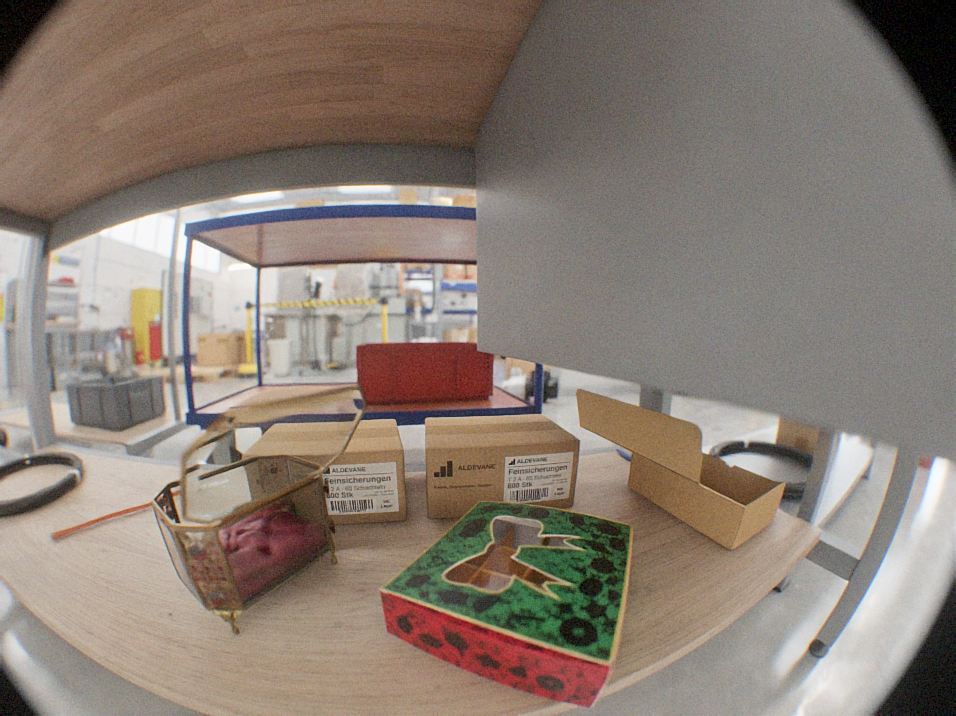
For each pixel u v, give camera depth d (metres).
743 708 0.140
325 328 3.656
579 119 0.202
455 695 0.162
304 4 0.181
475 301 5.893
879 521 0.128
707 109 0.092
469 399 0.974
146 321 5.756
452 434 0.474
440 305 5.658
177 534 0.168
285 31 0.216
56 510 0.221
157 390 0.982
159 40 0.134
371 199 11.527
